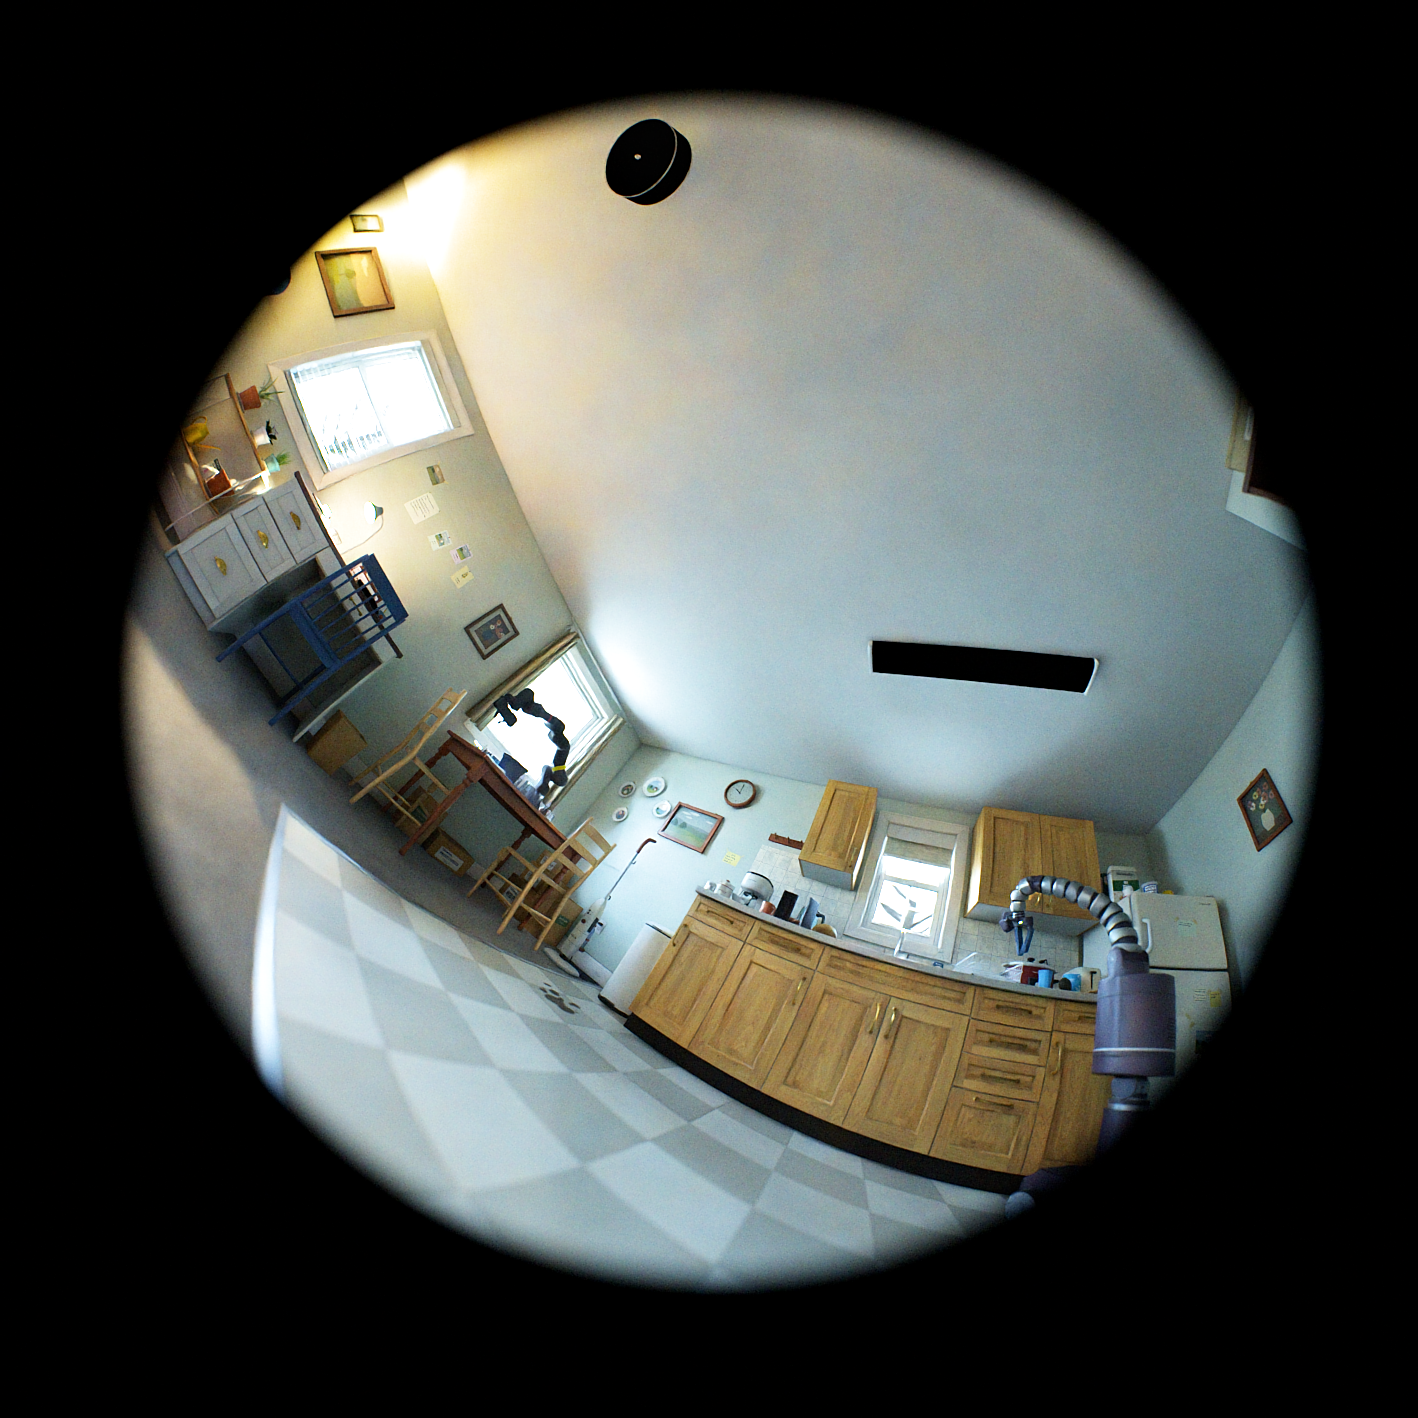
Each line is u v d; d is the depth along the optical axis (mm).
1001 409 885
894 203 519
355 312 917
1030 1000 908
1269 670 594
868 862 2267
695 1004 1372
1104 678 1234
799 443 1372
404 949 652
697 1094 918
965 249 546
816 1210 339
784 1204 352
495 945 1309
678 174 586
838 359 1051
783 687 2425
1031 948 1403
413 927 815
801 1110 910
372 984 418
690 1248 181
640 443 1703
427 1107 244
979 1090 719
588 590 2754
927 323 807
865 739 2358
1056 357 648
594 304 1198
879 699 2088
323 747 1178
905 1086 847
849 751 2513
